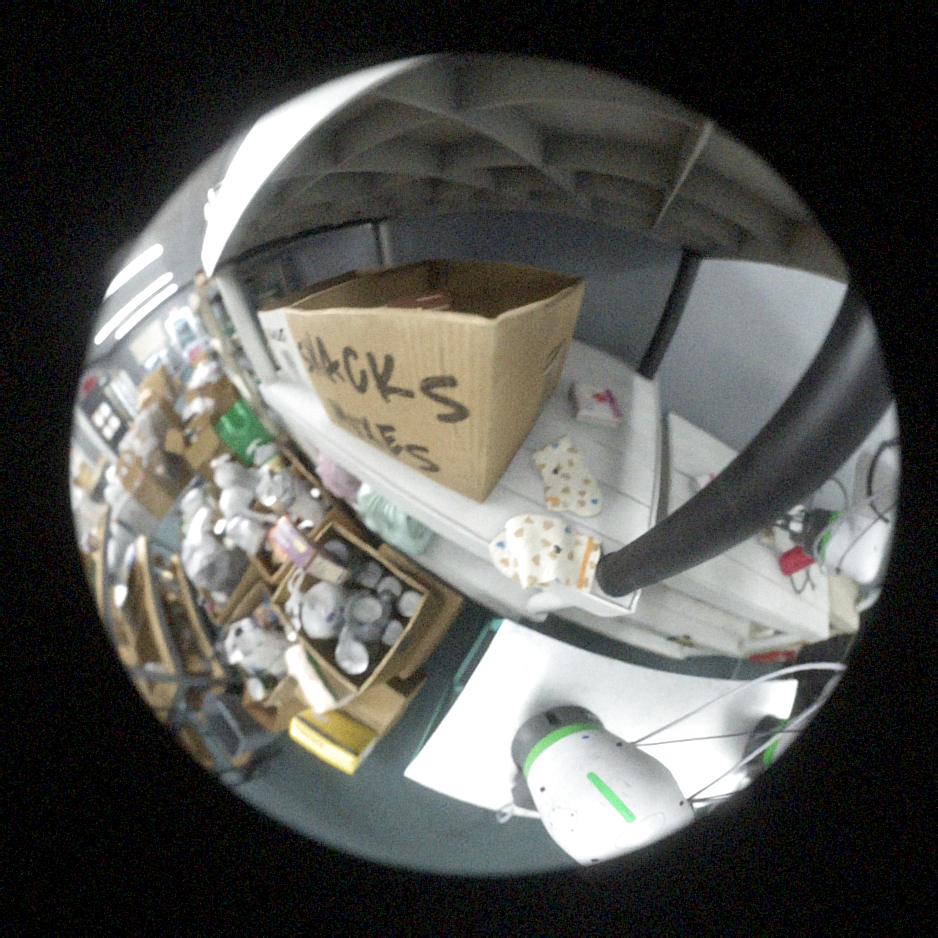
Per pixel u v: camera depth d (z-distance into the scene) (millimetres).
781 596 210
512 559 230
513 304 357
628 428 368
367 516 567
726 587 258
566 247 405
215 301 506
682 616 536
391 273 297
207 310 516
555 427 355
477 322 115
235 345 743
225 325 630
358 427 286
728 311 289
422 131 72
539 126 63
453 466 237
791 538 212
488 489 259
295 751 369
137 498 352
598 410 352
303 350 219
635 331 473
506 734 215
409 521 486
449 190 241
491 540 248
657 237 267
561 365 353
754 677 502
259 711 386
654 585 615
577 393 376
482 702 252
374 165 90
